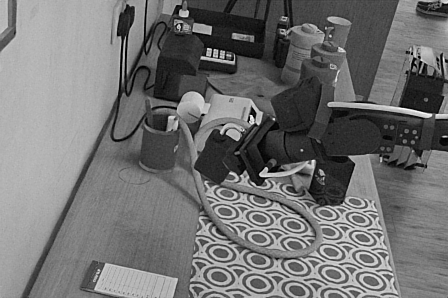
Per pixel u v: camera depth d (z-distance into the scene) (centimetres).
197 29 223.6
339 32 222.1
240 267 123.8
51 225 128.2
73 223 127.9
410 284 259.5
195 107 158.6
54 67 108.5
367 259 131.4
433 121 99.2
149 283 115.9
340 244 134.3
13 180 96.8
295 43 191.5
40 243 121.6
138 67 191.9
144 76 188.8
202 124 154.6
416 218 299.9
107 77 161.1
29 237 112.5
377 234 139.2
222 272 121.9
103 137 156.9
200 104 159.9
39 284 112.7
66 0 108.4
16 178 98.1
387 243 137.1
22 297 115.4
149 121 142.9
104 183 140.9
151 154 145.0
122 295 112.4
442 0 621.1
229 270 122.6
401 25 538.3
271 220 138.0
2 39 77.0
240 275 121.9
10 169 94.3
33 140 103.8
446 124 99.5
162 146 143.6
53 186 123.8
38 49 97.3
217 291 117.4
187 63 171.8
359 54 338.0
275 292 119.3
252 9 334.4
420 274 265.7
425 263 272.4
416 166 339.2
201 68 199.4
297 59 193.0
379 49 335.2
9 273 103.9
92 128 153.4
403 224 294.3
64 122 123.2
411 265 269.9
